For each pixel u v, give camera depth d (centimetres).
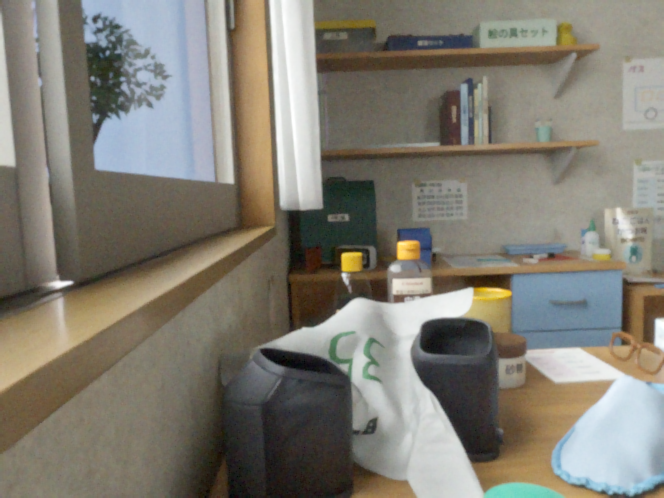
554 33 191.0
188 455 53.0
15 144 44.7
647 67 208.4
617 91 209.3
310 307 212.8
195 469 55.3
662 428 53.7
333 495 48.8
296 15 115.3
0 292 42.0
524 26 190.8
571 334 180.9
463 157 210.9
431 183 211.5
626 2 206.1
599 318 180.5
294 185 123.8
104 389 34.3
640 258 203.8
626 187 212.9
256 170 134.0
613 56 208.0
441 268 177.9
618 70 208.5
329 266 193.4
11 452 24.3
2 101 44.2
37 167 48.0
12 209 44.1
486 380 54.2
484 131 192.3
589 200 213.2
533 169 211.7
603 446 51.8
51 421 27.8
